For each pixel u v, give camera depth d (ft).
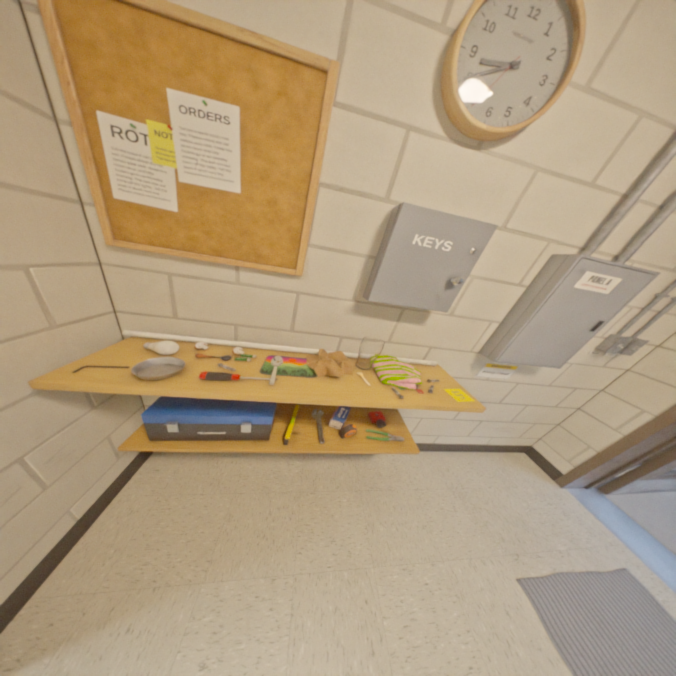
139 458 3.355
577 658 2.318
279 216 2.018
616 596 2.876
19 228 1.518
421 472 4.181
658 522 4.044
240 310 2.540
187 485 3.265
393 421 3.489
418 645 2.231
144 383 1.766
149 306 2.410
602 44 1.645
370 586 2.579
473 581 2.785
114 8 1.331
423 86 1.677
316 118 1.682
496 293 2.746
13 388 1.666
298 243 2.161
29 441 1.851
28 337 1.694
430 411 3.980
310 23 1.459
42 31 1.378
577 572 3.056
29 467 1.895
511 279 2.660
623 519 3.955
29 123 1.462
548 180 2.109
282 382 2.112
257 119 1.654
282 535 2.893
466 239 2.068
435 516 3.459
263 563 2.607
